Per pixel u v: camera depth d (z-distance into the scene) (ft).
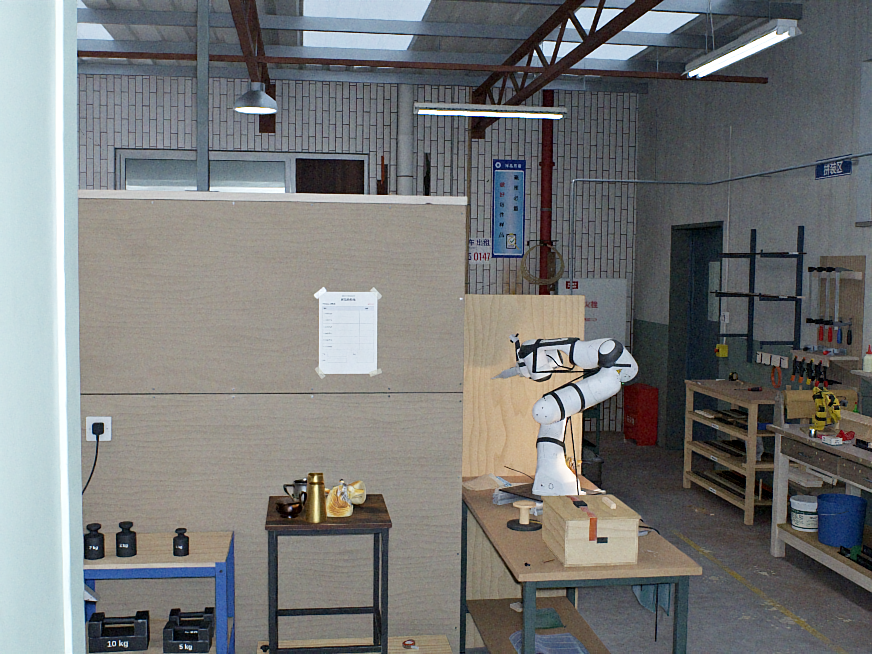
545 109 26.061
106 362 11.396
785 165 23.188
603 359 12.521
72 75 2.846
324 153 32.398
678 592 10.360
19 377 2.396
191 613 11.118
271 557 10.197
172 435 11.558
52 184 2.707
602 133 33.368
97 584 11.560
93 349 11.365
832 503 17.781
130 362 11.433
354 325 11.754
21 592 2.404
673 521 22.228
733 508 23.463
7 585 2.288
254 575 11.806
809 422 22.061
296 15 24.130
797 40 22.572
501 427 14.590
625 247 33.759
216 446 11.637
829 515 17.853
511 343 14.521
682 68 29.119
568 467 14.253
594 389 12.521
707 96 27.709
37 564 2.554
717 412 25.045
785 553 19.774
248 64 21.711
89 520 11.495
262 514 11.768
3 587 2.257
